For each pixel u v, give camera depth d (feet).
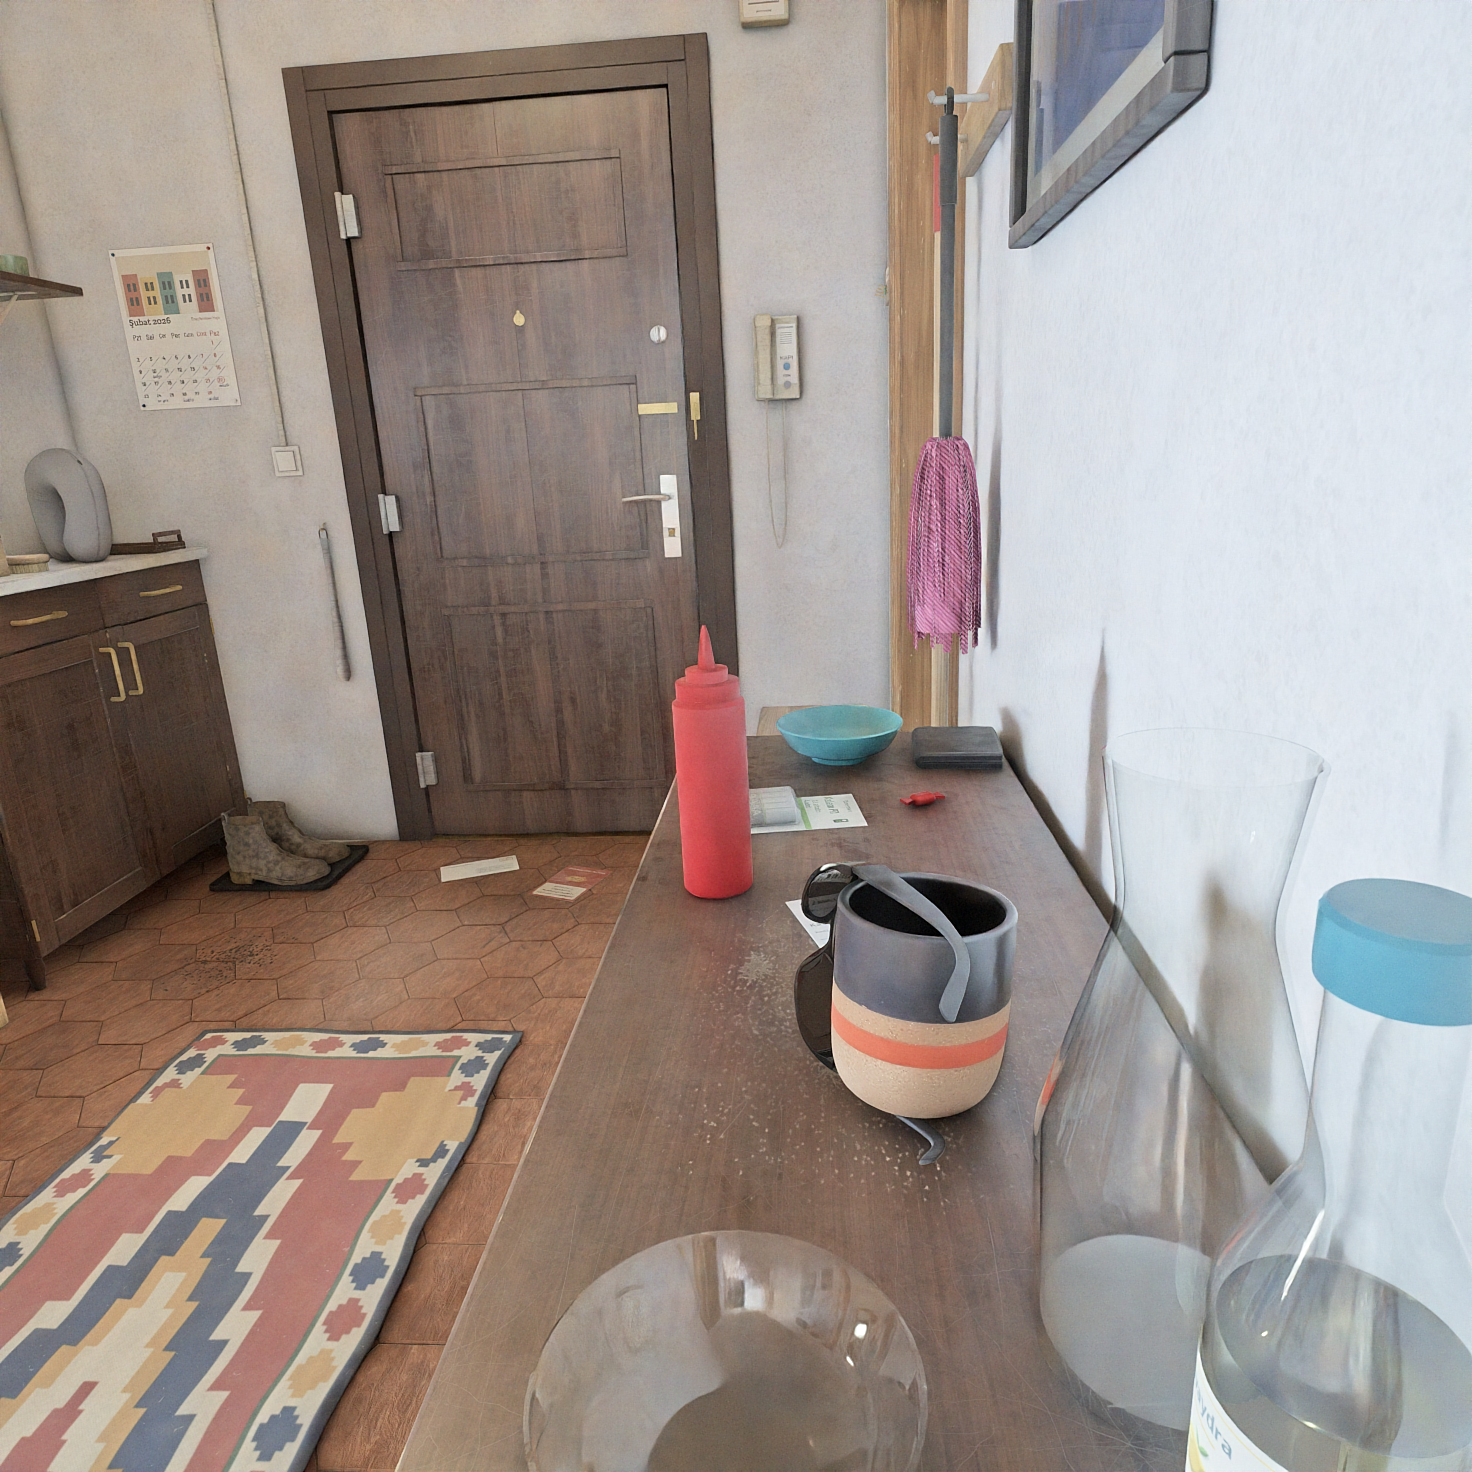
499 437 9.266
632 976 2.190
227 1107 6.180
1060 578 2.872
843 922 1.647
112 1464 3.979
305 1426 4.077
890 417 7.842
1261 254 1.554
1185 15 1.697
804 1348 1.269
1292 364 1.464
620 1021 2.019
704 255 8.645
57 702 7.797
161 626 9.028
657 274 8.775
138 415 9.428
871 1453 1.133
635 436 9.159
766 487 9.212
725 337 8.870
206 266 8.998
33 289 8.192
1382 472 1.242
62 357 9.325
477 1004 7.245
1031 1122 1.663
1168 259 1.952
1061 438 2.818
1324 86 1.354
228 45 8.489
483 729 10.093
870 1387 1.212
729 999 2.080
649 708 9.908
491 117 8.516
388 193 8.723
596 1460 1.141
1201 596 1.831
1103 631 2.458
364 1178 5.505
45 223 8.999
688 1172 1.588
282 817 9.862
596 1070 1.863
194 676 9.525
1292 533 1.478
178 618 9.272
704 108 8.326
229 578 9.817
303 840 9.903
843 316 8.754
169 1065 6.626
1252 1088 1.669
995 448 3.822
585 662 9.820
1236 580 1.678
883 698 9.699
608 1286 1.378
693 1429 1.171
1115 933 2.425
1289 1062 1.533
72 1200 5.433
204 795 9.631
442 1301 4.697
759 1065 1.853
